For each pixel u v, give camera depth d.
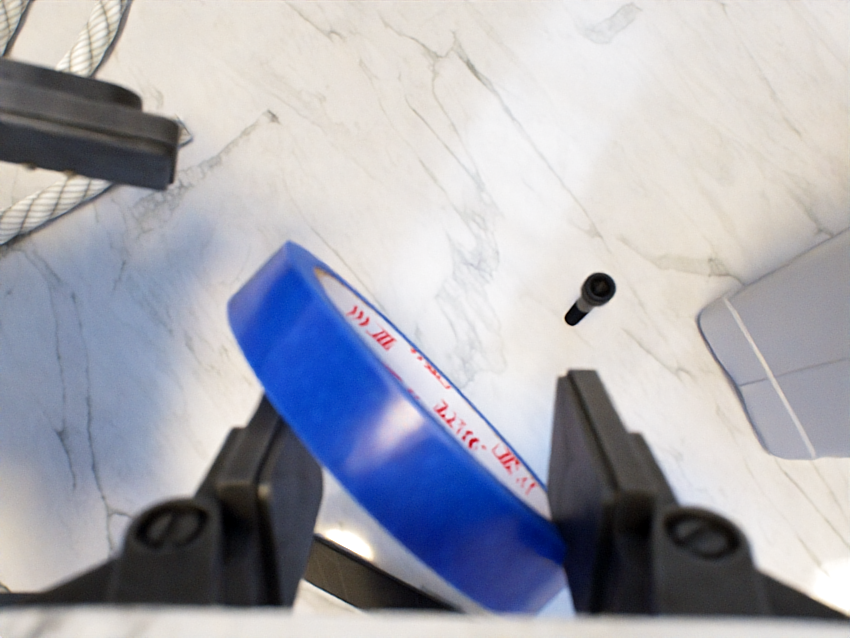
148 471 0.232
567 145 0.250
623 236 0.242
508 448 0.177
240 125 0.258
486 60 0.259
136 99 0.123
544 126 0.252
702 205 0.243
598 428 0.099
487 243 0.243
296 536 0.106
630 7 0.261
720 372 0.230
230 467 0.090
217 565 0.076
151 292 0.246
